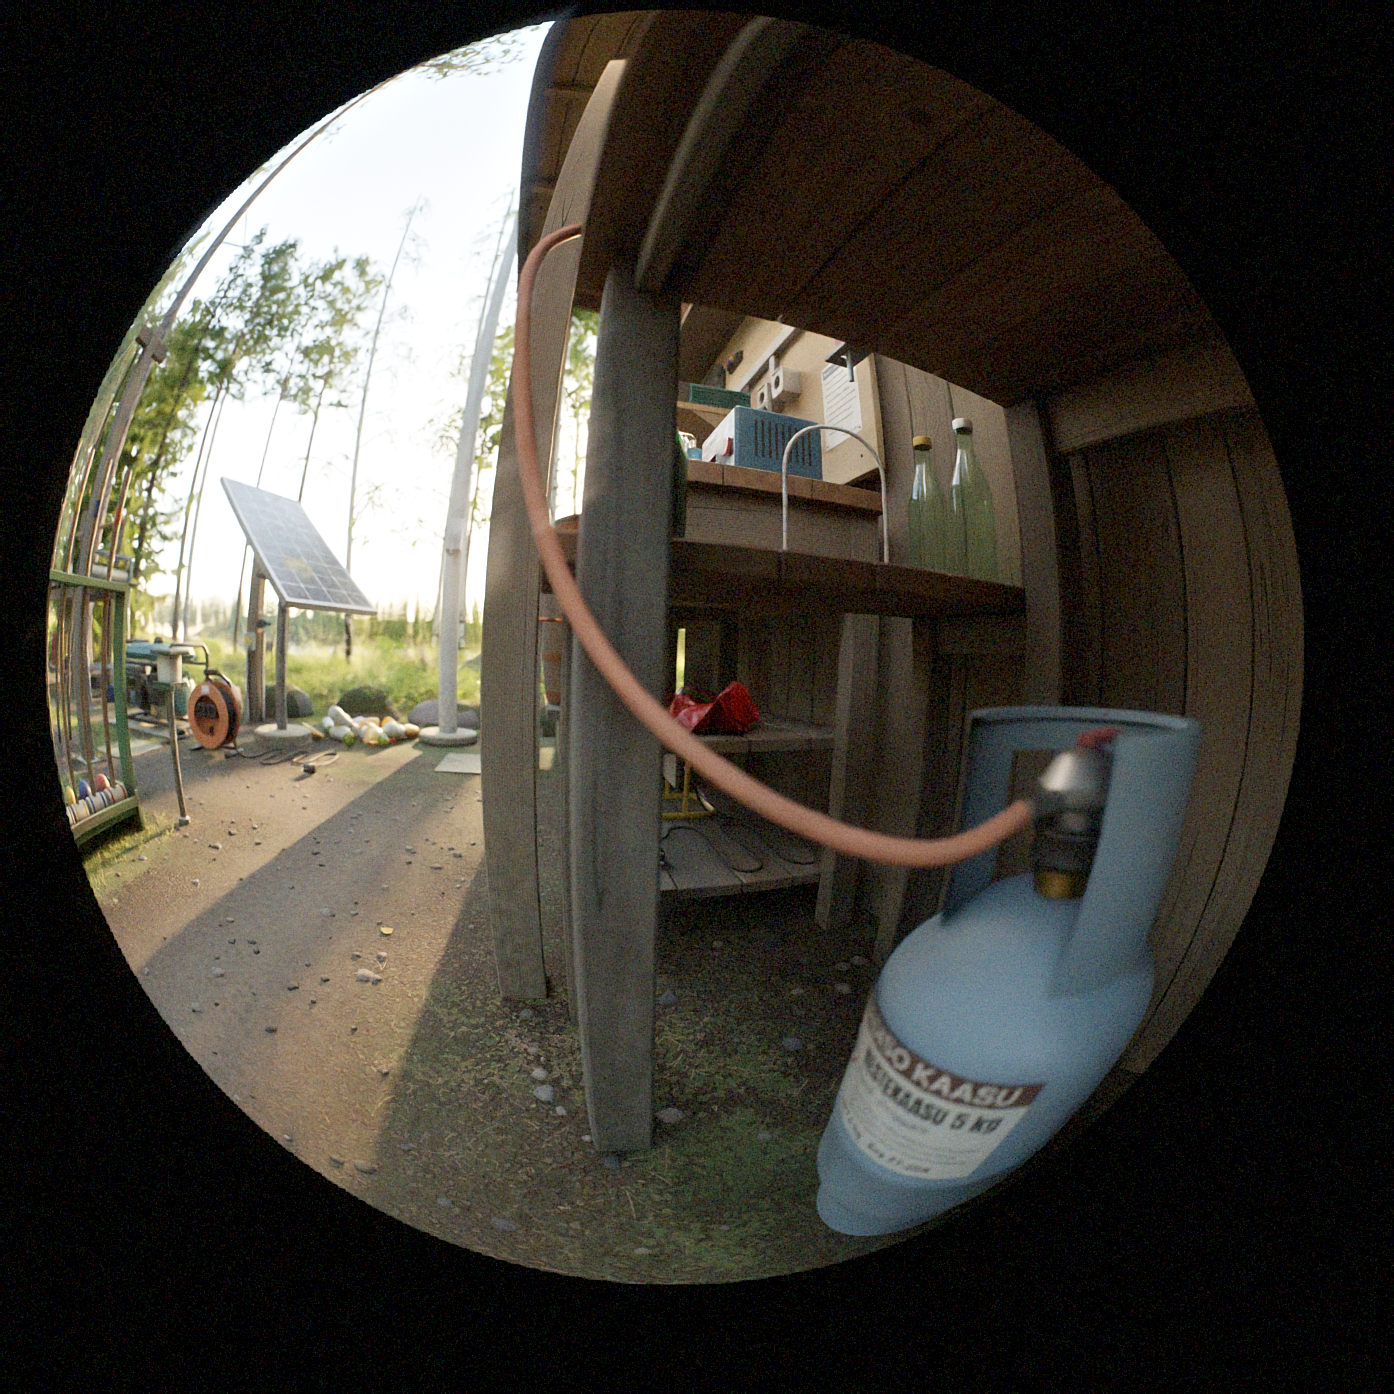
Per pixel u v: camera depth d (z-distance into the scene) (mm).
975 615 616
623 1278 106
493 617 623
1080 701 468
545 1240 171
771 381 1315
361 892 848
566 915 571
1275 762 167
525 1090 425
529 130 1092
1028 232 214
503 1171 276
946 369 468
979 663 696
